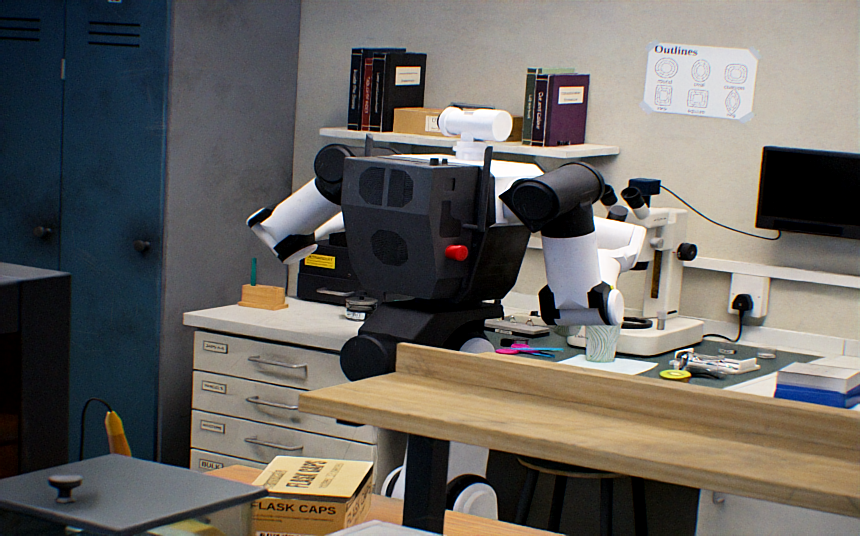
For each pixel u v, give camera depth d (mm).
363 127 4524
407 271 3308
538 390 1790
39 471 1864
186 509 1752
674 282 4178
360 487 2527
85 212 4689
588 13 4355
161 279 4600
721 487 1532
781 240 4180
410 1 4621
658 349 4018
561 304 3316
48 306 1980
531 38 4450
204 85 4577
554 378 1777
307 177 4885
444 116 3403
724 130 4213
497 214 3287
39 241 4795
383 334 3339
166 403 4687
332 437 4178
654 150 4318
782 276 4168
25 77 4731
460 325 3394
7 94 4776
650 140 4320
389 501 2693
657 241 4019
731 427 1682
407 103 4553
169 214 4567
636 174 4354
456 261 3296
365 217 3318
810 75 4078
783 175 4059
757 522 3624
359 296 4463
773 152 4063
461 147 3390
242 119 4710
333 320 4314
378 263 3346
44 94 4703
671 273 4160
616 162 4378
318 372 4164
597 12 4341
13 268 2012
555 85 4237
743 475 1521
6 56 4757
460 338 3413
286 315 4355
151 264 4594
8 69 4760
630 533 4518
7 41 4747
